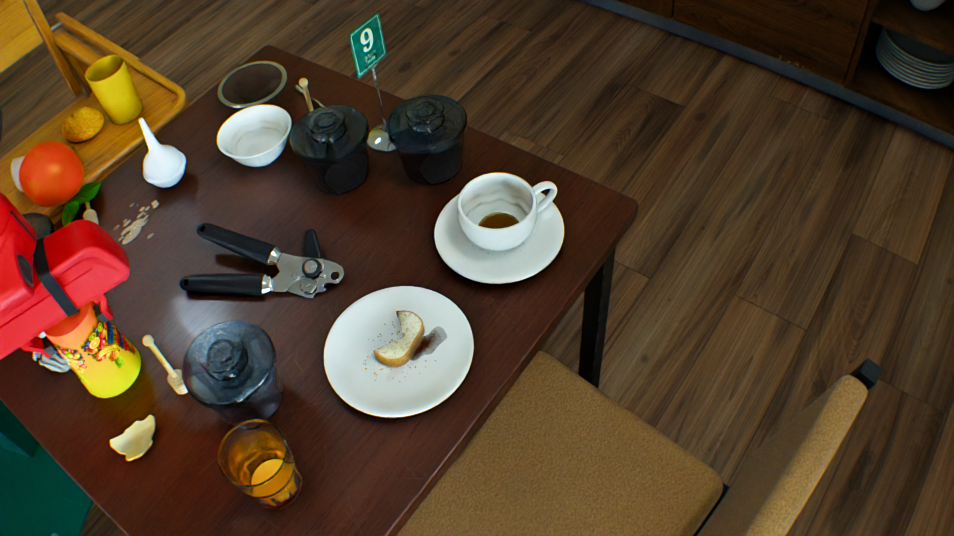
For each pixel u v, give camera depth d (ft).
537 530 3.367
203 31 8.636
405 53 7.939
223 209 3.415
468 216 3.108
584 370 4.243
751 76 7.292
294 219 3.334
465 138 3.536
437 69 7.725
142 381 2.902
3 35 4.424
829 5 6.144
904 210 6.122
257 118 3.599
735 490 2.709
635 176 6.610
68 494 5.209
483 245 2.970
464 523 3.419
